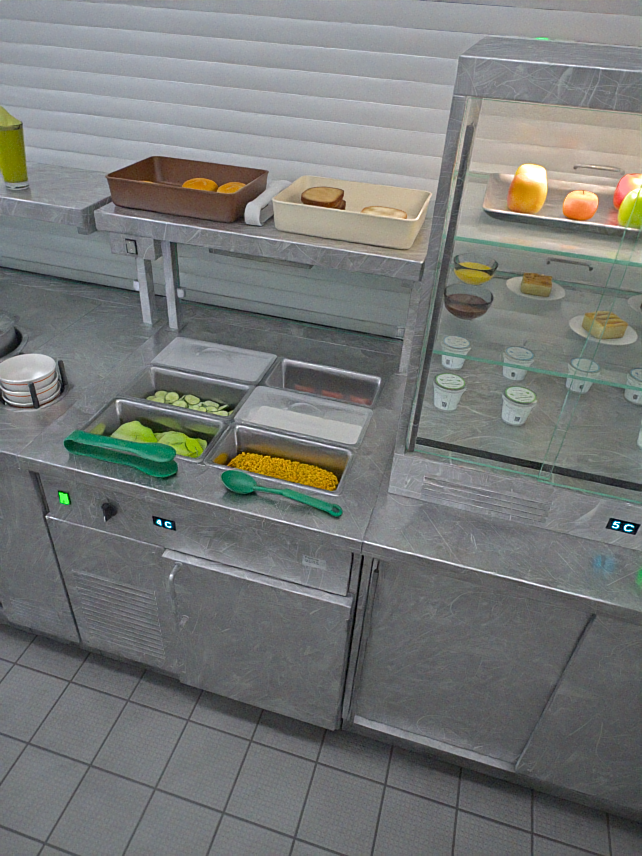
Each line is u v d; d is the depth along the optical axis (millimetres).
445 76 1476
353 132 1605
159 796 1638
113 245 1469
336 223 1326
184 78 1649
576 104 839
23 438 1412
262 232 1371
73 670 1919
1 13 1688
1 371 1530
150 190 1404
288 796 1656
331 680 1519
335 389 1770
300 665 1520
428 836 1597
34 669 1914
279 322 1966
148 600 1587
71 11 1633
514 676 1381
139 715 1814
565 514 1229
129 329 1871
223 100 1652
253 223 1392
